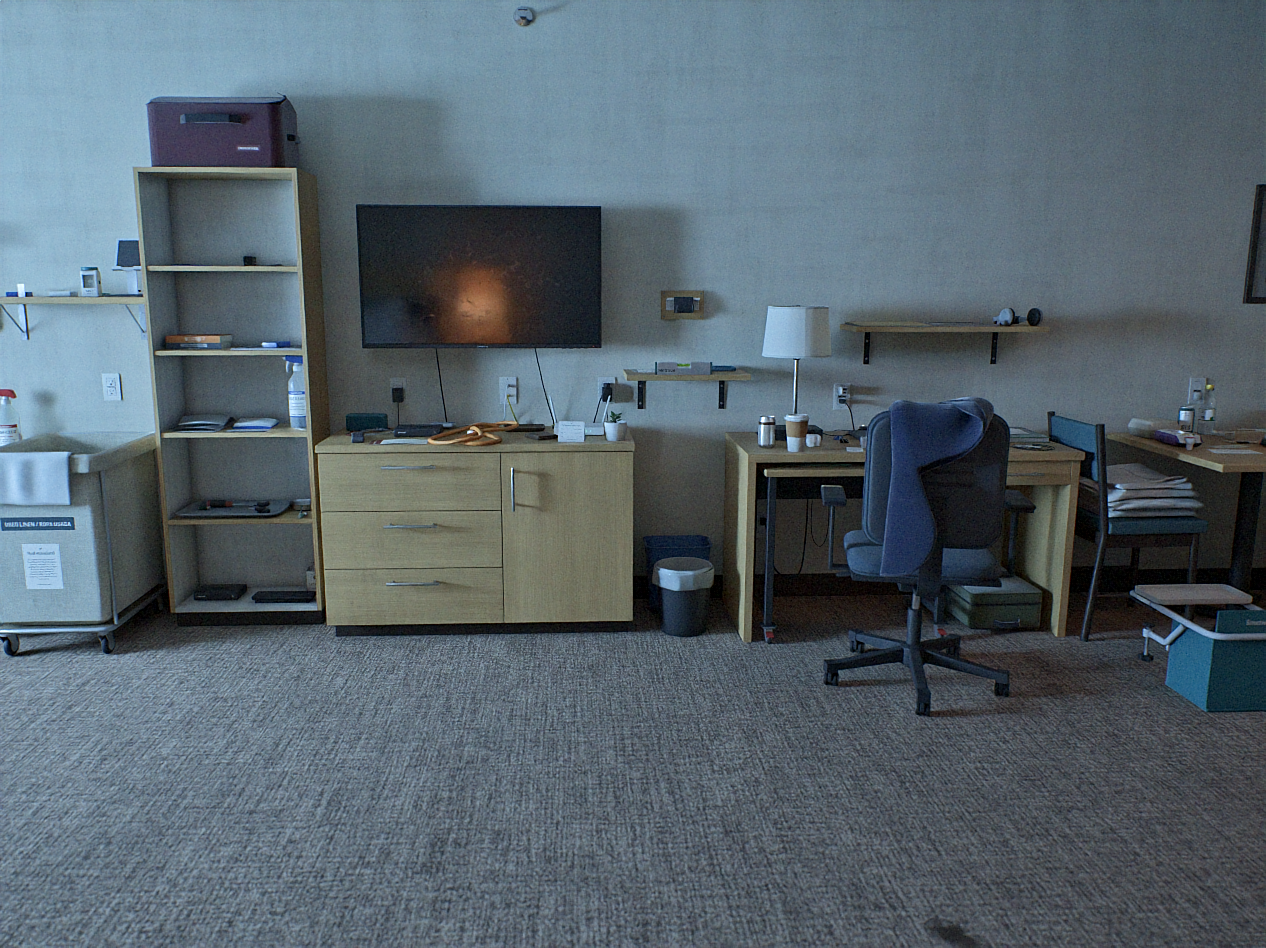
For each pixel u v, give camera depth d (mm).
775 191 4186
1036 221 4268
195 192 4026
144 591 4050
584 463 3841
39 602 3699
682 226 4192
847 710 3315
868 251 4254
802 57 4092
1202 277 4353
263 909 2257
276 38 3970
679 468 4385
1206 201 4292
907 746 3059
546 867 2422
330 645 3892
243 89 3998
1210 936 2173
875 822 2628
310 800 2731
